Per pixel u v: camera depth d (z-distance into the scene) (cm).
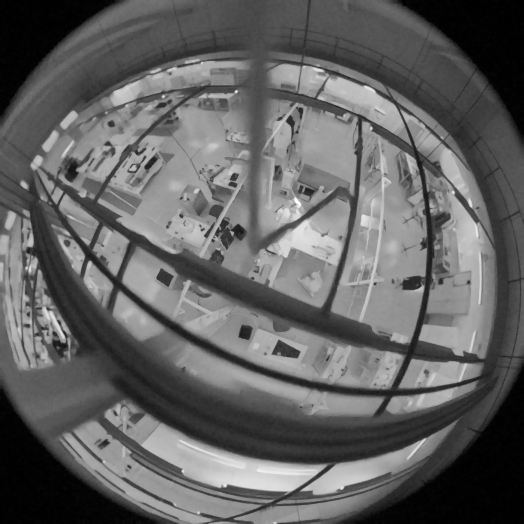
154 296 412.4
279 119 366.3
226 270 134.1
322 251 348.3
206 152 539.0
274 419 35.0
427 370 228.2
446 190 370.6
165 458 85.3
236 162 519.2
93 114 736.0
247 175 41.5
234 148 539.1
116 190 519.2
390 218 460.8
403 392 50.5
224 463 108.5
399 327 368.1
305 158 521.6
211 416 37.8
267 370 62.8
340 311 394.4
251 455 30.8
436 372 202.2
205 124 594.5
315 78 450.0
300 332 385.1
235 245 444.9
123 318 393.1
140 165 424.0
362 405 304.4
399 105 250.6
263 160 41.4
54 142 474.6
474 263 202.3
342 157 527.6
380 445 25.0
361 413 293.8
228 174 413.2
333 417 37.9
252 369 62.5
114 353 43.6
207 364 365.6
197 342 66.3
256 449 33.2
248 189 47.3
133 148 178.0
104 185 162.8
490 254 131.8
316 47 277.6
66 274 52.3
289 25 192.6
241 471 106.2
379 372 276.3
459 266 267.1
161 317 69.8
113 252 334.3
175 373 41.3
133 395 39.0
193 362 366.3
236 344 380.7
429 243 116.8
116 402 37.1
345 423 33.3
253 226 69.0
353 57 253.1
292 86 520.9
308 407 321.7
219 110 627.7
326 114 605.7
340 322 115.6
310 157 523.3
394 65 176.5
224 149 539.4
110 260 441.8
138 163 434.3
